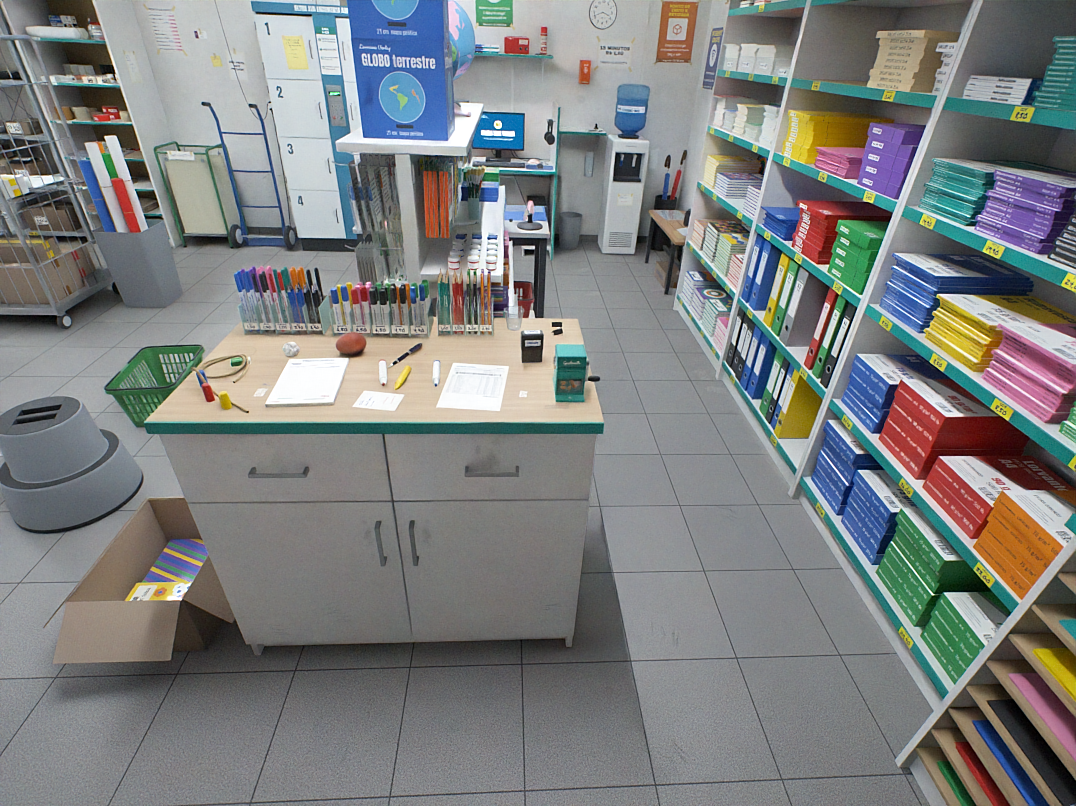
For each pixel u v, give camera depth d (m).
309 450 1.251
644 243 5.431
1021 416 1.320
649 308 4.067
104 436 2.232
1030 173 1.375
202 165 4.479
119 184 3.343
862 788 1.441
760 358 2.708
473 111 2.178
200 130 4.704
